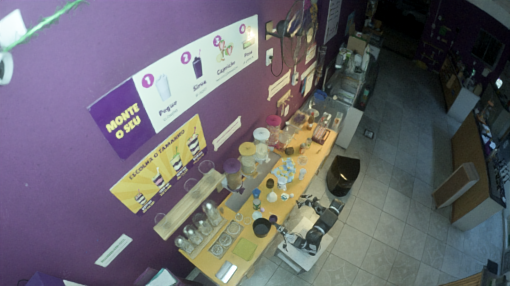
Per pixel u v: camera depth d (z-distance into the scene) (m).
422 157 3.021
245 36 1.108
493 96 3.333
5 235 0.351
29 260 0.450
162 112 0.876
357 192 2.729
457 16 3.570
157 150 0.944
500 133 3.002
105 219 0.808
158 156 0.966
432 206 2.364
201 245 1.536
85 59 0.501
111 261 0.921
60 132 0.514
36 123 0.427
